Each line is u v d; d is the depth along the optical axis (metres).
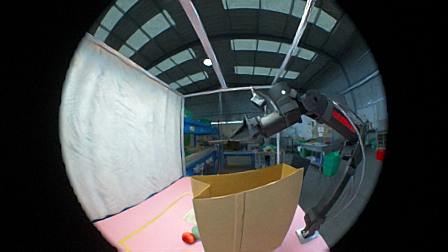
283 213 0.141
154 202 0.403
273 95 0.237
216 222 0.110
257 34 3.464
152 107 0.618
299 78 6.472
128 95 0.401
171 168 0.782
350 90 2.165
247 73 7.590
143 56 3.813
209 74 7.848
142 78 0.497
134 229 0.125
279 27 2.750
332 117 0.153
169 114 0.835
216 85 9.576
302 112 0.220
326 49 2.466
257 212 0.128
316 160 2.146
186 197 0.546
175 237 0.190
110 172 0.234
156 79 0.606
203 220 0.107
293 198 0.153
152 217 0.267
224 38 3.745
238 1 1.865
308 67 4.767
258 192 0.136
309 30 2.051
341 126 0.136
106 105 0.256
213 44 4.707
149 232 0.158
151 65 4.580
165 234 0.188
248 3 1.896
